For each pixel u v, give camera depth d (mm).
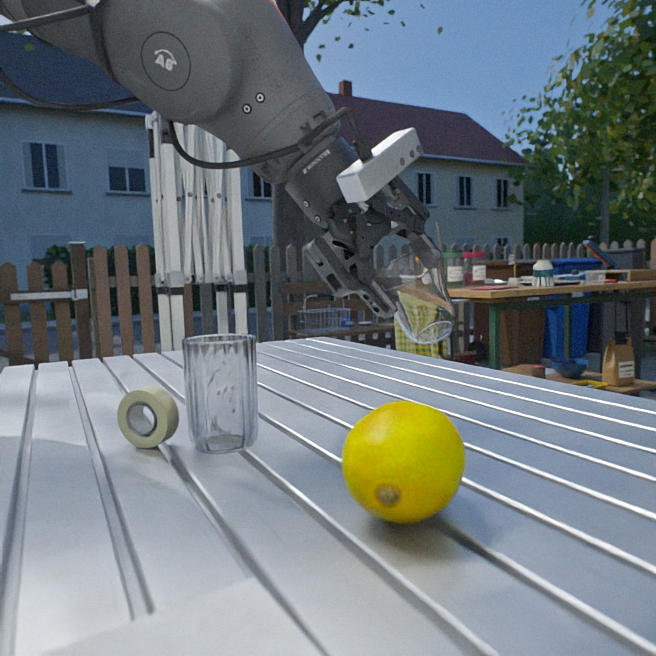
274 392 714
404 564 278
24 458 504
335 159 482
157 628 233
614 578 260
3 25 397
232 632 229
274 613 241
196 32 409
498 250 5133
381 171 444
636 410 565
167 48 415
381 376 791
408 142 464
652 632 221
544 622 229
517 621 231
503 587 256
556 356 4828
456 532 313
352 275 514
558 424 519
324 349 1083
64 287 3353
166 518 341
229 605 248
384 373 806
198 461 445
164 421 473
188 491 383
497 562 285
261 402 646
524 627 227
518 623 229
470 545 303
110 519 369
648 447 443
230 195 2209
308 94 467
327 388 713
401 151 458
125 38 423
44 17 405
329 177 482
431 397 643
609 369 2422
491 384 705
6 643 245
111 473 424
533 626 227
